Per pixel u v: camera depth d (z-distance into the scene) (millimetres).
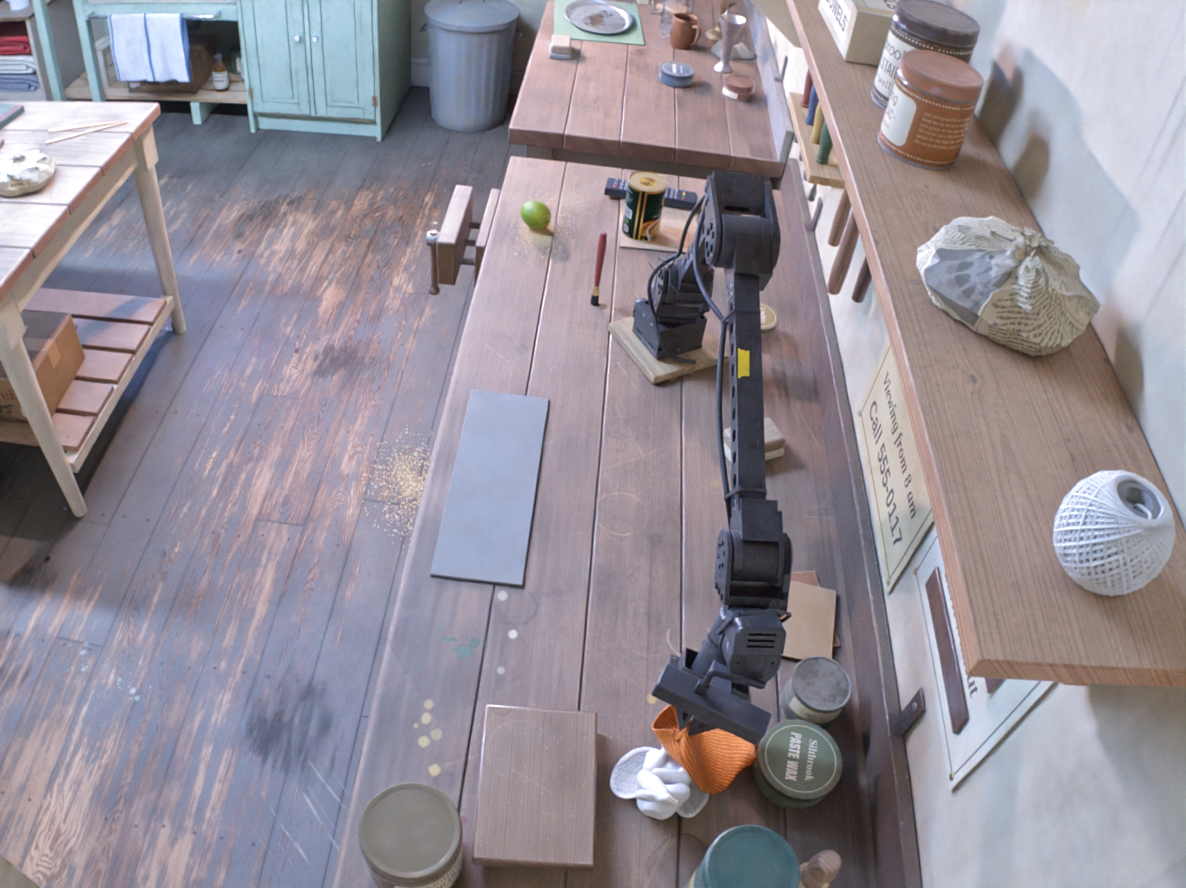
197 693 2028
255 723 1995
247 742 1960
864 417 1383
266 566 2295
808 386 1631
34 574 2190
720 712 922
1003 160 965
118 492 2407
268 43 3523
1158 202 658
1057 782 712
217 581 2247
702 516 1399
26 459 2450
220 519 2382
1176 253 631
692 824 1060
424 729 1117
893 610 1172
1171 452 622
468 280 3194
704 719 937
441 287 3154
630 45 2595
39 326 2324
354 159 3715
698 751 1104
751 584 1023
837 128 960
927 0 978
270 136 3810
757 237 1101
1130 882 578
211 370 2771
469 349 1615
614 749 1122
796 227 1906
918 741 1025
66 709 1949
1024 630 521
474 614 1241
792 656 1230
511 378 1573
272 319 2963
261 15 3433
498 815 1013
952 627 974
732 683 1031
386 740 1100
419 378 2828
